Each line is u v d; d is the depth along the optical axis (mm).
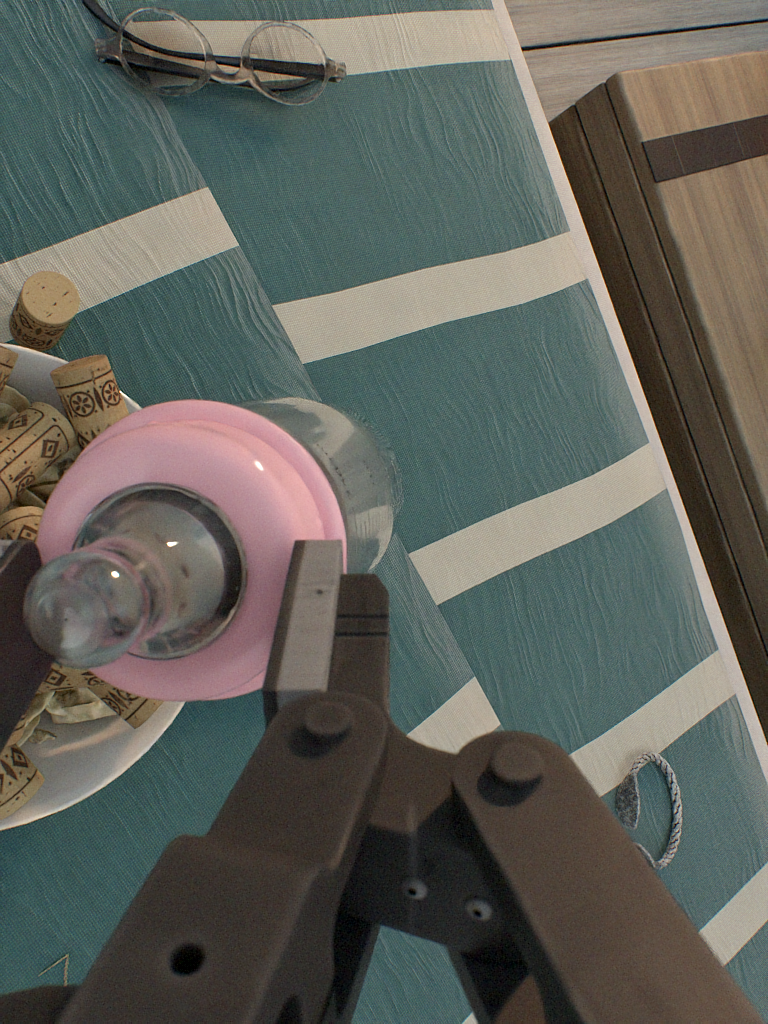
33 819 343
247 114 487
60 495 133
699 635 622
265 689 95
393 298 523
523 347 569
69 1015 56
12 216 415
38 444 347
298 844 74
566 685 557
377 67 535
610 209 874
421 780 88
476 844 77
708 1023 60
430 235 542
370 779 81
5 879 383
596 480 589
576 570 571
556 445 574
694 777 605
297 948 64
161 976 58
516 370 564
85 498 132
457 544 526
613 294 907
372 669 104
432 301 537
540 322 579
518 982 84
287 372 479
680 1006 61
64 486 133
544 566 558
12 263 413
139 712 354
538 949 66
